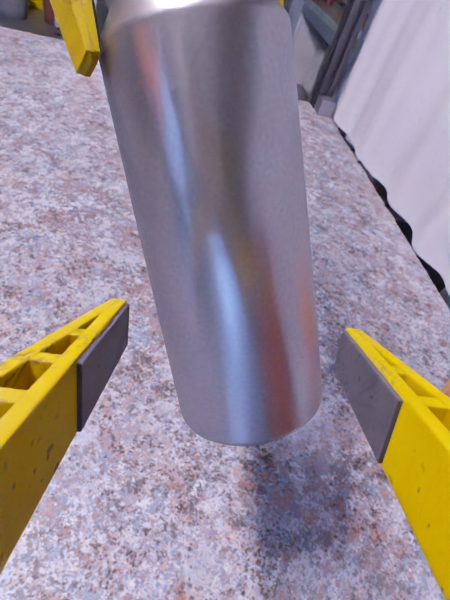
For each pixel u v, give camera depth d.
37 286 0.376
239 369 0.139
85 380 0.075
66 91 0.682
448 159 0.595
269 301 0.133
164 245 0.130
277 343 0.139
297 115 0.129
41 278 0.384
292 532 0.284
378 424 0.081
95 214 0.472
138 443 0.300
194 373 0.146
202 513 0.278
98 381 0.084
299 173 0.132
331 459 0.332
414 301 0.521
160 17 0.102
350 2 0.830
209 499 0.285
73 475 0.272
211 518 0.277
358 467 0.334
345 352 0.106
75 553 0.242
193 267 0.128
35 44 0.797
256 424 0.148
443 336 0.486
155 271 0.139
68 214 0.459
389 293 0.518
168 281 0.136
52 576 0.231
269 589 0.256
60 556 0.239
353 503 0.311
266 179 0.121
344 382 0.104
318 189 0.672
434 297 0.540
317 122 0.908
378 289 0.518
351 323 0.458
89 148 0.571
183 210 0.121
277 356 0.140
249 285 0.129
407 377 0.085
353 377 0.098
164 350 0.364
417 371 0.432
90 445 0.289
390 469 0.076
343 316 0.463
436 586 0.283
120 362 0.344
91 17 0.112
